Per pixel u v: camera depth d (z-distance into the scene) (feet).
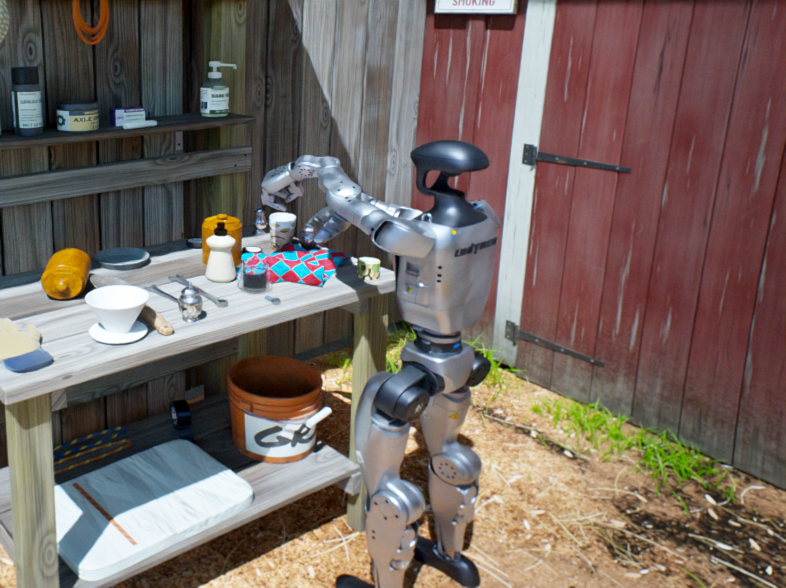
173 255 6.696
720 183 7.298
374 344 6.281
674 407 7.962
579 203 8.407
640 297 8.048
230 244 5.955
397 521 5.425
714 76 7.206
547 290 8.872
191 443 6.686
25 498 4.735
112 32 6.656
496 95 9.074
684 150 7.499
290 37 8.507
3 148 5.709
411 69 9.692
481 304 5.369
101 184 6.764
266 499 6.093
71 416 7.266
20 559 4.859
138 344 4.957
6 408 4.668
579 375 8.725
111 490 6.069
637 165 7.867
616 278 8.216
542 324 8.992
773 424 7.318
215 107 6.928
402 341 10.142
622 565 6.377
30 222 6.606
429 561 6.285
